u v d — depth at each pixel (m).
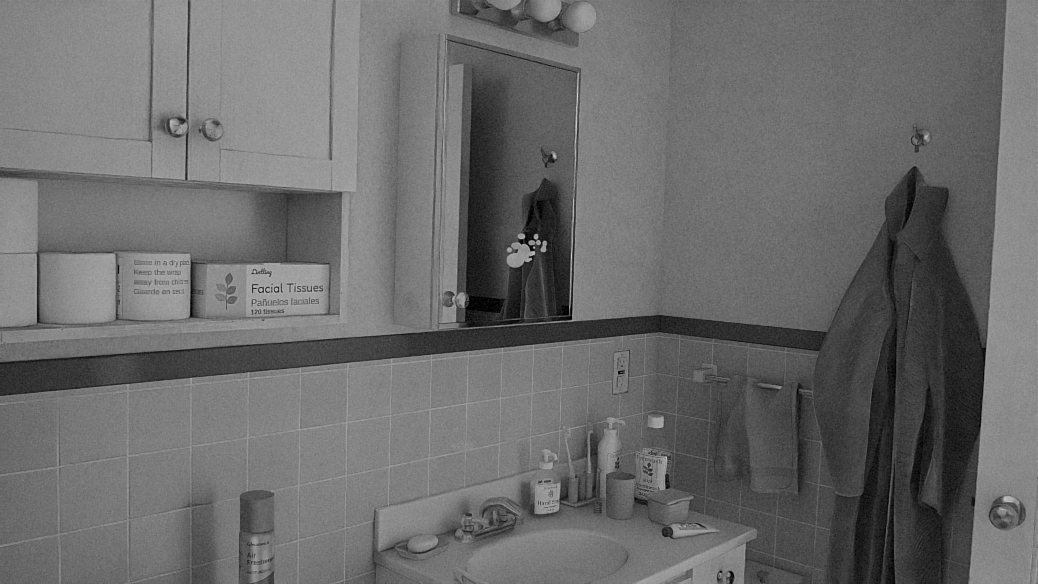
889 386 1.960
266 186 1.353
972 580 1.722
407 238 1.748
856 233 2.077
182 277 1.308
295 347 1.608
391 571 1.747
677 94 2.421
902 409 1.858
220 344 1.510
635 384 2.409
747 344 2.281
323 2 1.395
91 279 1.206
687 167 2.404
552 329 2.131
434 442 1.881
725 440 2.237
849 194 2.086
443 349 1.876
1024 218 1.647
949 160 1.924
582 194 2.197
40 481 1.302
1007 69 1.658
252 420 1.558
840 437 1.953
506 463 2.051
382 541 1.771
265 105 1.333
